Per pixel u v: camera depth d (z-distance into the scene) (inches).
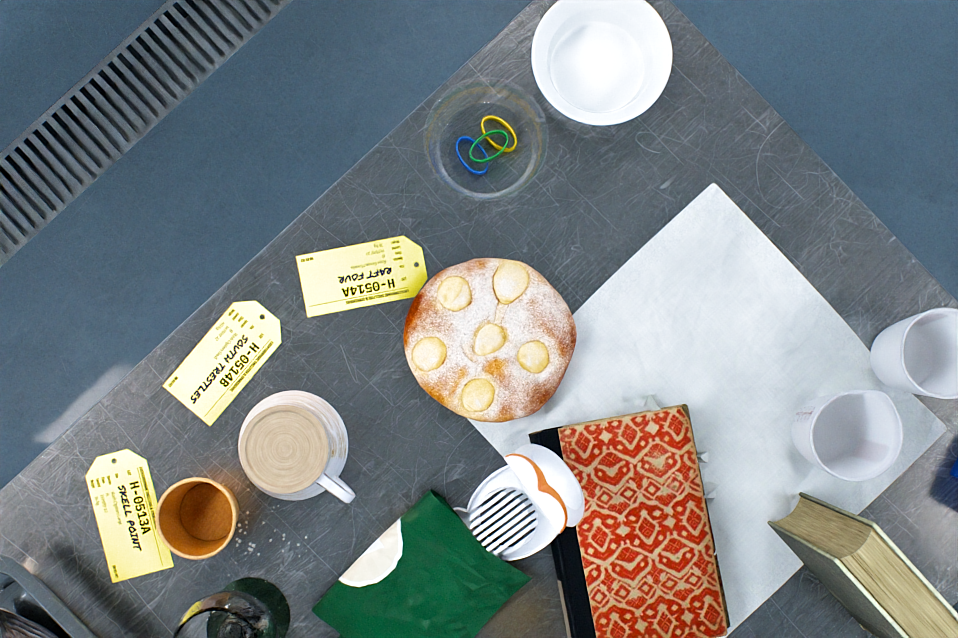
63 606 40.61
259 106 79.35
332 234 43.48
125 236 79.08
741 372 43.23
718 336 43.28
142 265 79.01
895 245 43.41
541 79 41.77
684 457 41.92
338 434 42.39
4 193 82.37
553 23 42.05
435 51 79.45
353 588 42.08
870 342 43.29
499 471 42.15
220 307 43.40
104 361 78.80
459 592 42.31
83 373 78.77
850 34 79.42
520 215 43.49
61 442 43.25
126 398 43.30
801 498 42.68
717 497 43.01
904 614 35.27
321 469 41.11
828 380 43.20
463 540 41.62
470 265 42.53
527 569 43.05
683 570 41.78
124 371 78.77
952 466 43.13
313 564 43.07
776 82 79.32
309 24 79.54
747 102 43.61
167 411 43.28
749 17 79.47
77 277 78.99
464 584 42.23
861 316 43.33
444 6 79.55
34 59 79.50
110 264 79.02
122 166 79.24
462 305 42.17
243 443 41.15
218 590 43.05
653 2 43.75
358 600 42.15
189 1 81.13
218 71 79.44
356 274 43.40
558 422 43.17
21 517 43.16
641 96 42.07
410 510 42.07
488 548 41.42
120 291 78.95
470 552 41.69
